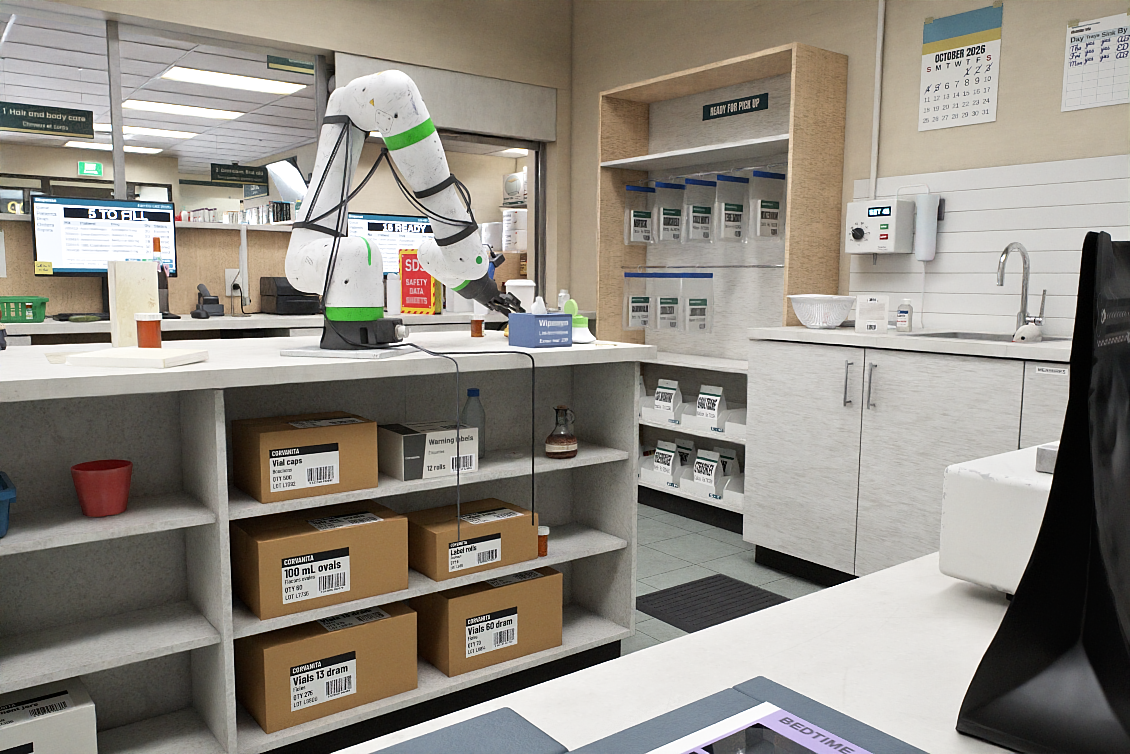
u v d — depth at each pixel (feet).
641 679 1.302
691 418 13.151
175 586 6.509
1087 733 1.050
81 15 11.971
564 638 7.910
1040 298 9.992
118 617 6.155
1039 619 1.103
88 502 5.648
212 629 5.962
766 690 1.122
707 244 13.965
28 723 5.309
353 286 6.471
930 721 1.186
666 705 1.224
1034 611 1.097
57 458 5.960
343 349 6.486
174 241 12.457
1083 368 1.032
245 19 12.846
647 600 9.828
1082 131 9.562
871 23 11.486
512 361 6.846
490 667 7.309
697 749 0.967
